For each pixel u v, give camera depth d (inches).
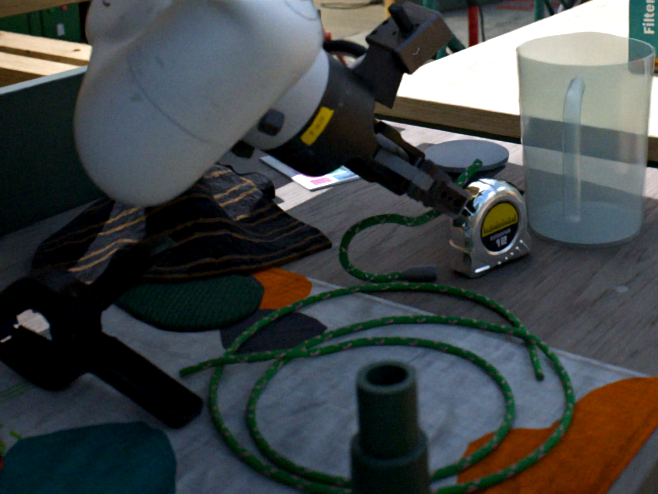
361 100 26.03
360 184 38.12
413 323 27.68
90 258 31.18
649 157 43.32
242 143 25.89
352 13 249.41
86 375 25.44
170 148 20.26
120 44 22.08
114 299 24.26
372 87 27.10
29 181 34.77
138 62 20.27
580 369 25.25
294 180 38.50
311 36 20.53
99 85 20.72
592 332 27.08
